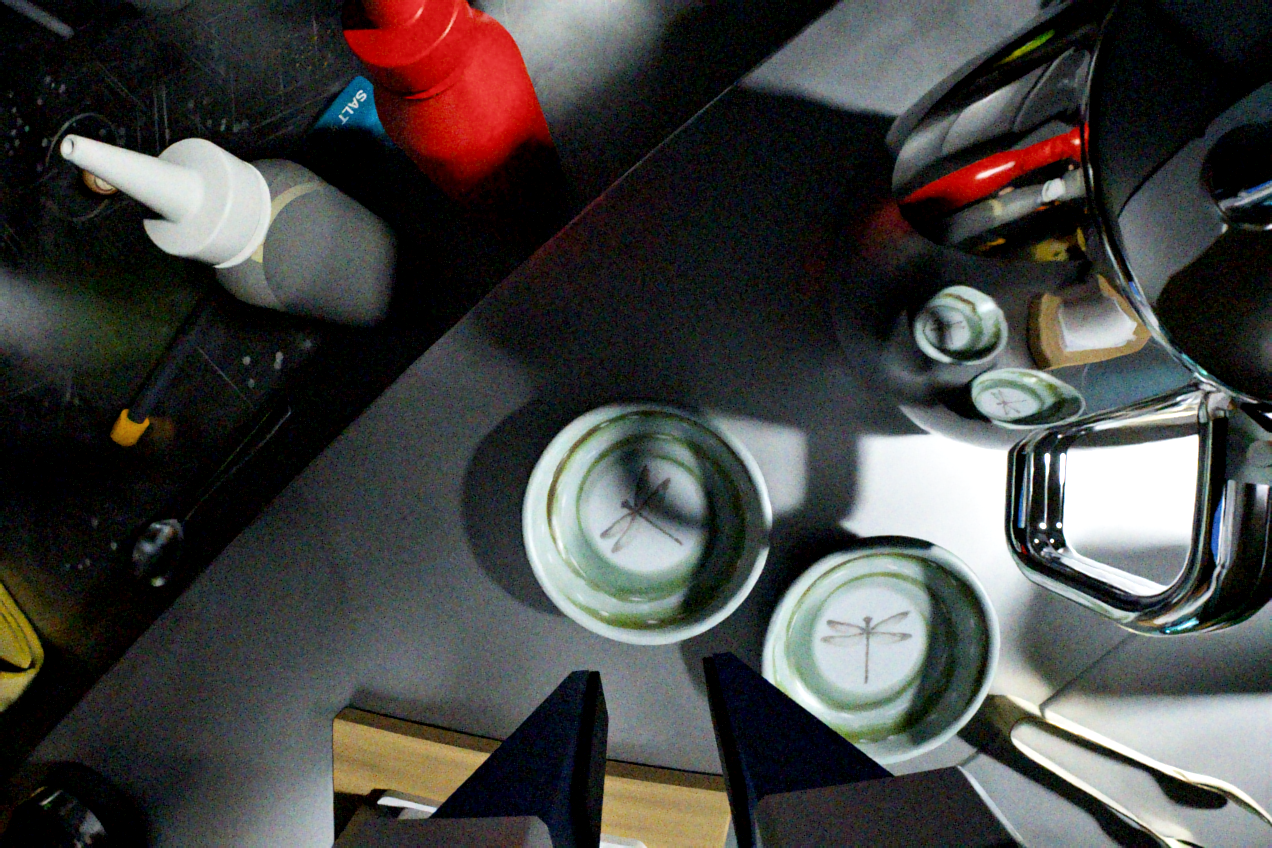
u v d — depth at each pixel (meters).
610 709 0.226
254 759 0.254
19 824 0.235
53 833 0.236
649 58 0.290
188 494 0.349
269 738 0.251
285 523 0.240
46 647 0.381
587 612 0.203
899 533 0.206
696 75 0.287
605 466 0.210
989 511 0.200
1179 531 0.190
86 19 0.337
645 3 0.287
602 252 0.213
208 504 0.347
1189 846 0.193
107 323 0.349
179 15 0.326
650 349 0.213
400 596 0.235
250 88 0.322
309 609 0.242
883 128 0.195
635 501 0.210
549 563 0.206
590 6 0.291
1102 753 0.199
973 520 0.201
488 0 0.299
